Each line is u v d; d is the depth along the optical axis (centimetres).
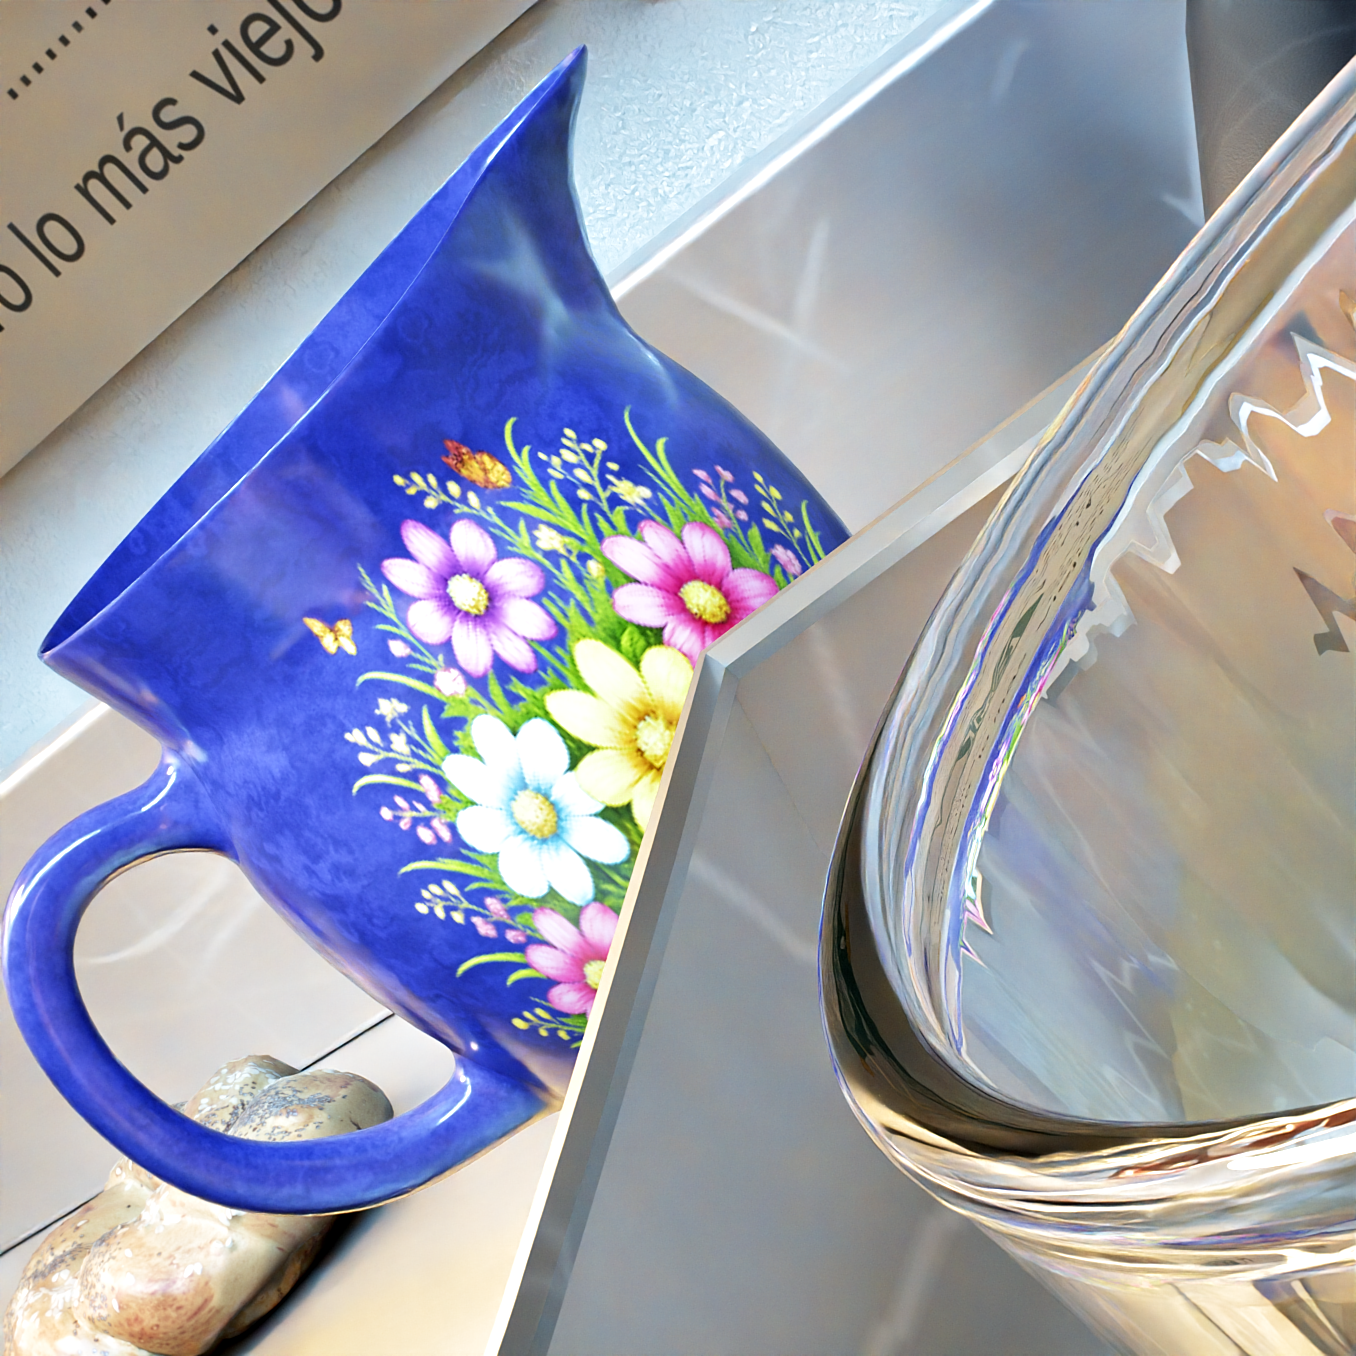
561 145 52.1
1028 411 33.4
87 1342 64.7
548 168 51.8
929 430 60.1
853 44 58.7
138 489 71.8
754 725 36.3
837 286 59.1
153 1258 64.0
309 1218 64.0
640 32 60.3
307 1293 63.8
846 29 58.6
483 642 48.3
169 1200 64.6
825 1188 33.8
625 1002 32.4
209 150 65.3
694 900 34.3
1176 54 53.8
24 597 75.1
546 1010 50.2
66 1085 51.3
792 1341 32.3
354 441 47.9
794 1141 34.0
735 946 34.6
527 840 48.7
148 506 72.0
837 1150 34.3
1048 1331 33.8
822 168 57.8
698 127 61.0
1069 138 55.5
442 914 49.5
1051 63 54.8
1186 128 54.6
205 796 51.3
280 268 66.7
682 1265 31.9
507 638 48.3
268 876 51.1
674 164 61.7
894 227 57.9
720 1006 34.0
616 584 48.6
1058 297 57.4
